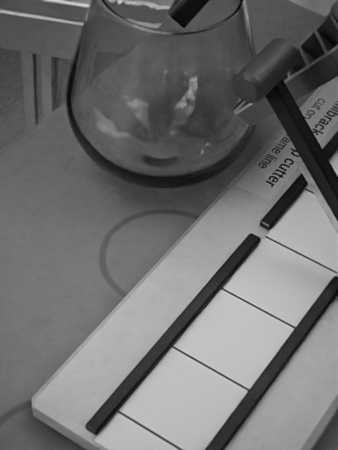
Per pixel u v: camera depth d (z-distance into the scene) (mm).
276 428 397
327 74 435
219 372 413
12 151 515
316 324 433
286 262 456
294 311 437
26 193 496
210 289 439
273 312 436
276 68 401
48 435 405
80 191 499
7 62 2005
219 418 398
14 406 413
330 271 454
